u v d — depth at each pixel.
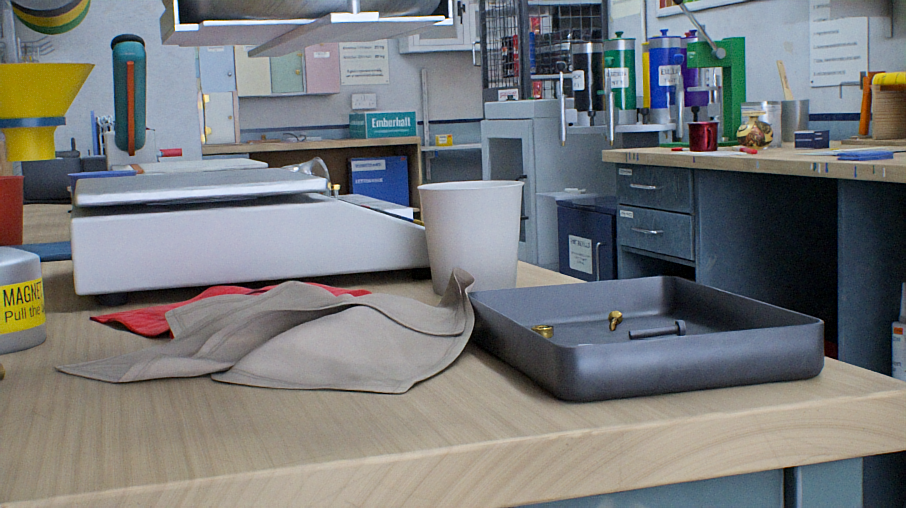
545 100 4.532
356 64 7.233
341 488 0.518
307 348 0.691
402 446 0.536
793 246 3.356
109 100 4.247
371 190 6.973
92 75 4.222
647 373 0.602
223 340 0.749
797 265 3.366
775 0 4.006
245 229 0.998
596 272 3.999
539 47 5.207
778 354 0.618
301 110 7.170
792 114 3.699
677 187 3.347
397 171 6.998
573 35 5.322
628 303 0.809
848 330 2.741
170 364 0.690
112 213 0.998
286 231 1.008
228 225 0.994
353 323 0.715
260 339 0.759
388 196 7.001
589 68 4.078
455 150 7.474
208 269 0.992
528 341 0.642
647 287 0.811
